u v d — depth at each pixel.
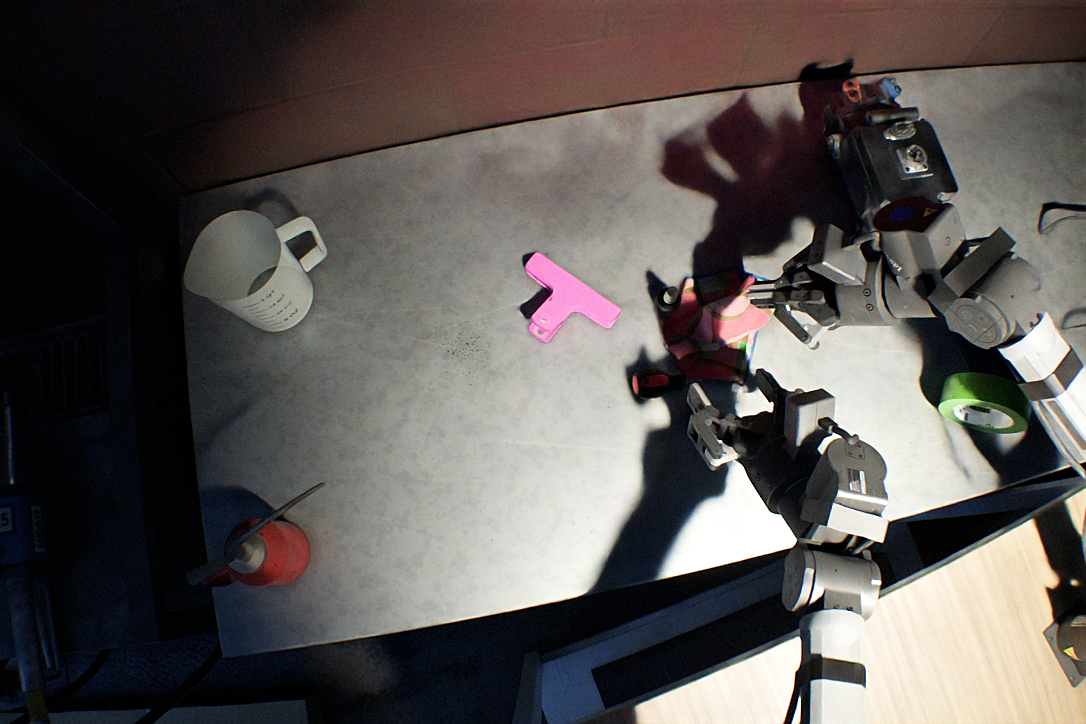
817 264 0.660
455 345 0.943
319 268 0.968
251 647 0.852
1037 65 1.060
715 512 0.893
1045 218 0.991
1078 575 0.885
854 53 1.003
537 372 0.934
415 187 0.996
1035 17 0.947
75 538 0.904
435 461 0.908
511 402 0.925
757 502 0.895
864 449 0.639
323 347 0.942
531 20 0.827
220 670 1.680
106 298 0.960
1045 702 0.845
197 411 0.922
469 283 0.962
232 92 0.827
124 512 0.890
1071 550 0.893
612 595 1.730
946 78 1.047
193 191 1.014
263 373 0.934
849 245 0.650
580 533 0.887
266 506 0.894
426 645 1.702
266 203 0.992
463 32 0.824
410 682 1.680
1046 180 1.007
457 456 0.909
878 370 0.935
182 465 1.801
